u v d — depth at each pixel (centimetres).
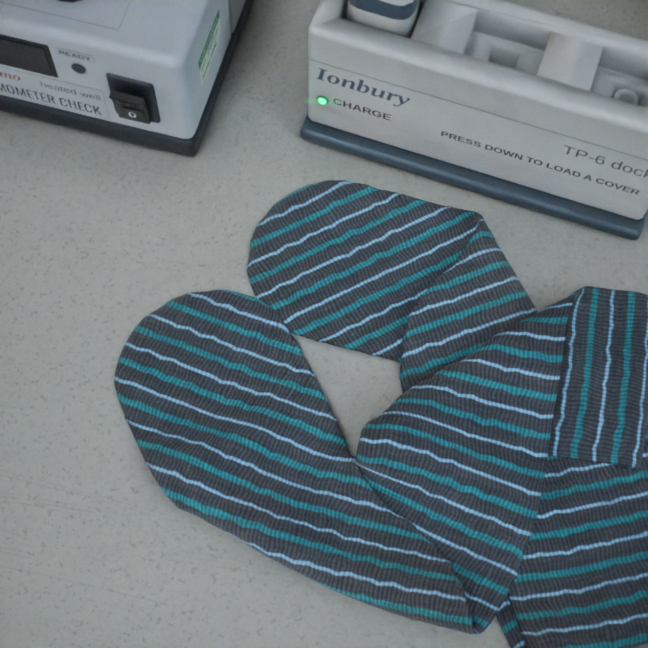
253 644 56.5
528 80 58.4
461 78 58.7
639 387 60.6
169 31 59.4
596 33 59.6
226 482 58.5
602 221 64.9
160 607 57.2
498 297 62.7
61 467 59.9
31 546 58.2
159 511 59.1
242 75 69.7
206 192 66.5
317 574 56.6
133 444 60.4
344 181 66.3
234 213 66.0
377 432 58.4
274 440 59.6
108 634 56.6
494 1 60.3
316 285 63.7
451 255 64.8
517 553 57.7
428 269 64.4
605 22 71.8
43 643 56.4
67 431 60.7
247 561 58.1
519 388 60.3
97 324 63.1
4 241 65.0
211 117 68.5
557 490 59.3
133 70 60.1
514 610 56.7
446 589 56.0
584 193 64.0
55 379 61.8
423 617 55.8
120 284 64.1
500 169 64.7
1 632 56.5
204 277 64.3
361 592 56.2
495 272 63.2
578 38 59.4
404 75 60.0
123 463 60.0
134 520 58.9
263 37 70.8
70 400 61.3
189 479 58.4
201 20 60.4
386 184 66.9
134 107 62.4
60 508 59.0
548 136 60.4
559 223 66.1
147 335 62.6
